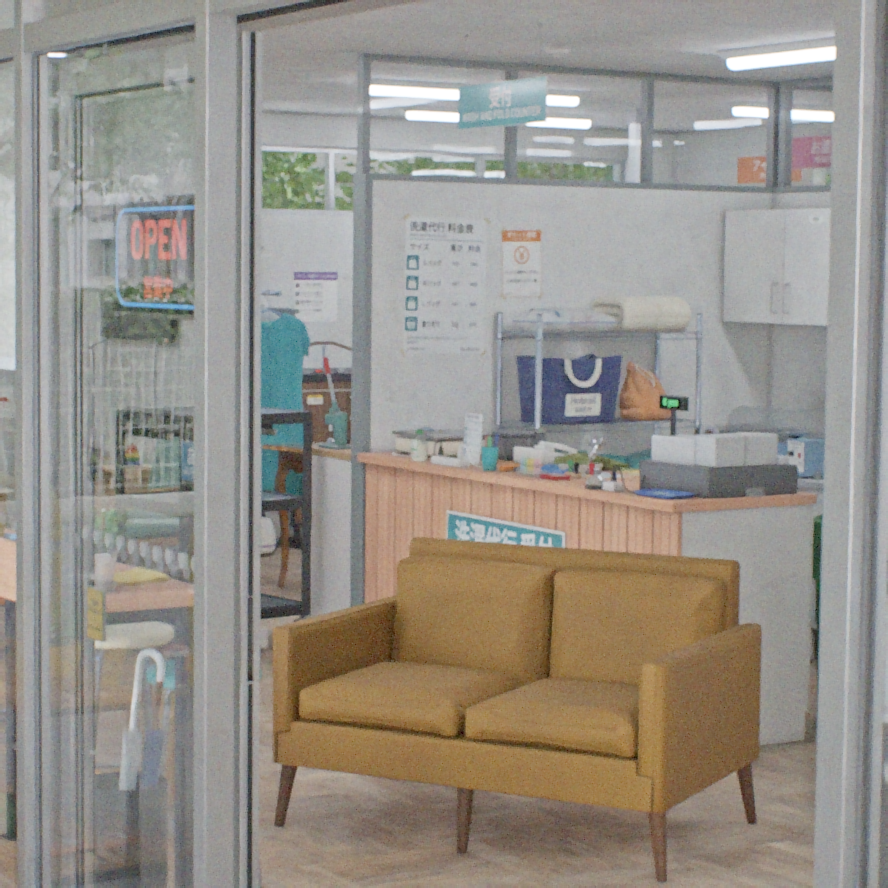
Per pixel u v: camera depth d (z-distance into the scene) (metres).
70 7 4.668
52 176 4.901
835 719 2.661
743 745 6.761
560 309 10.039
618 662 6.840
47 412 4.935
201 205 4.101
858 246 2.603
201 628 4.159
